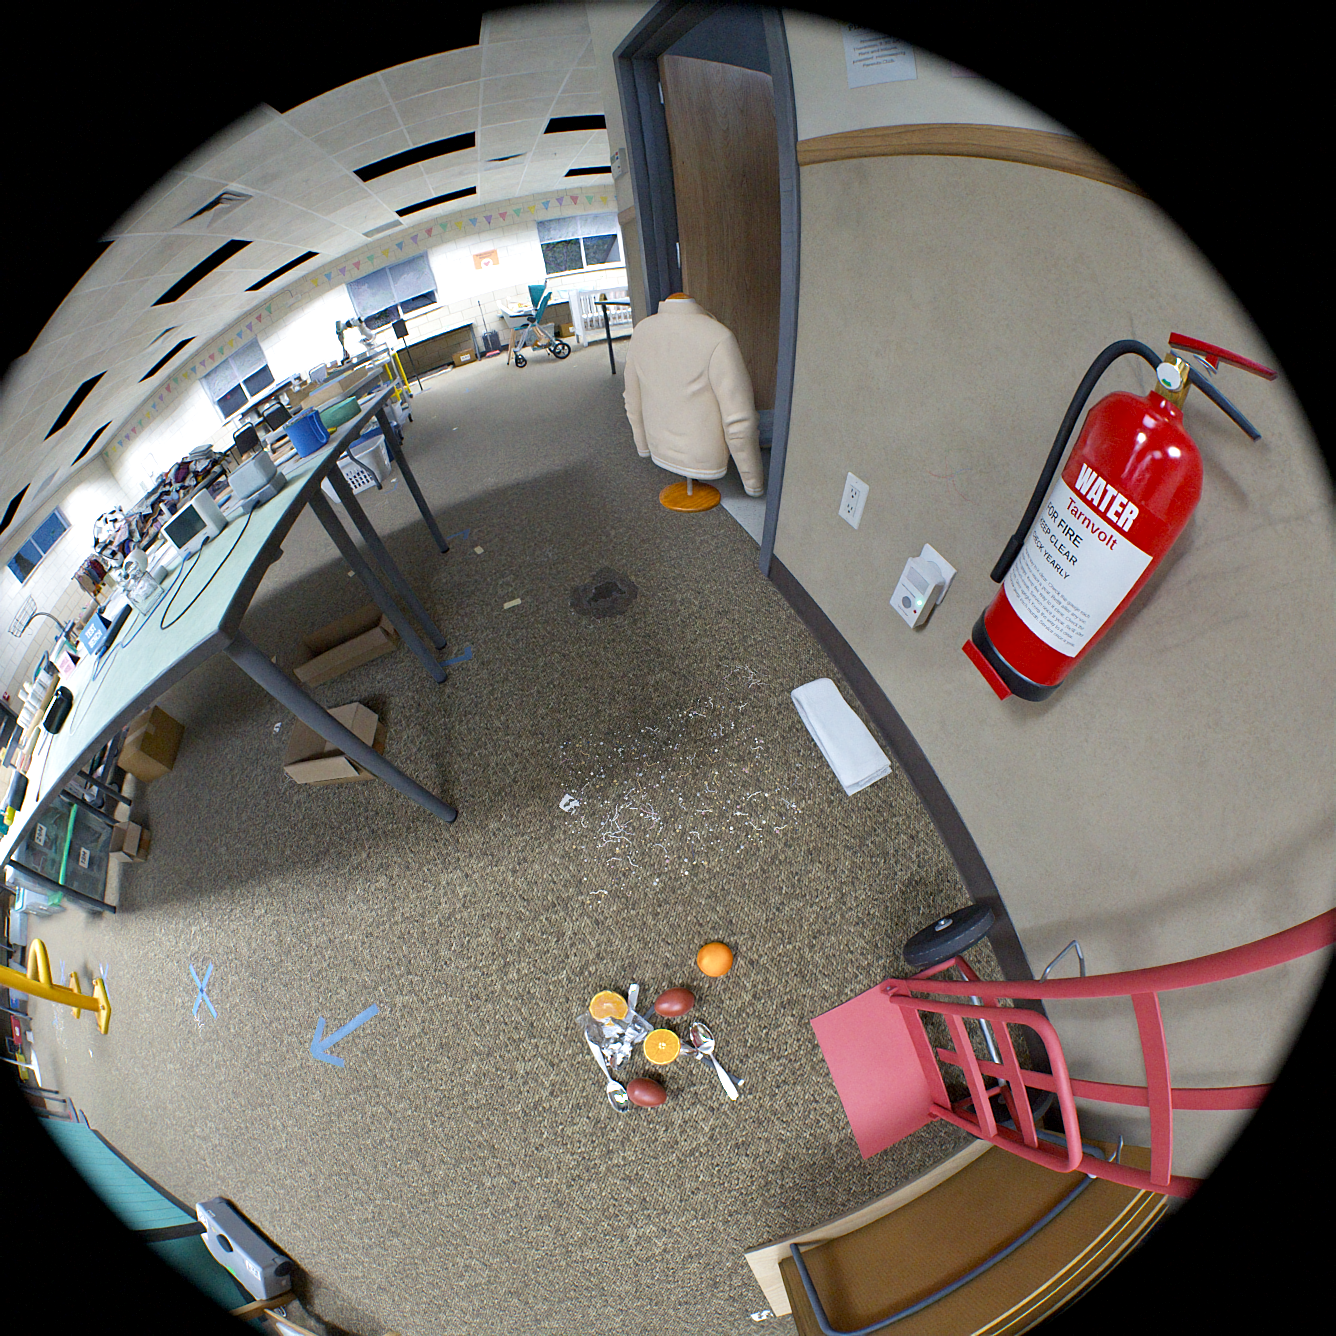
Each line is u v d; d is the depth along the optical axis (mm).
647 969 741
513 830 922
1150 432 112
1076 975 400
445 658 1235
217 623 296
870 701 968
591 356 3717
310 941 782
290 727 1168
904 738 869
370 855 908
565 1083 620
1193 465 91
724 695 1061
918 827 823
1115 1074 231
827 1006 657
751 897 798
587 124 1091
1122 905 322
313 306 3180
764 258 971
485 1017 699
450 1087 608
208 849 930
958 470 473
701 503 1524
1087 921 393
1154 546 167
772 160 549
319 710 528
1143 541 173
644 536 1459
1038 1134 286
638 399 1329
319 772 927
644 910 806
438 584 1454
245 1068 549
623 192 756
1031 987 295
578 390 2774
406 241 2981
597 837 898
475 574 1453
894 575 734
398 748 1073
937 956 544
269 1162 382
